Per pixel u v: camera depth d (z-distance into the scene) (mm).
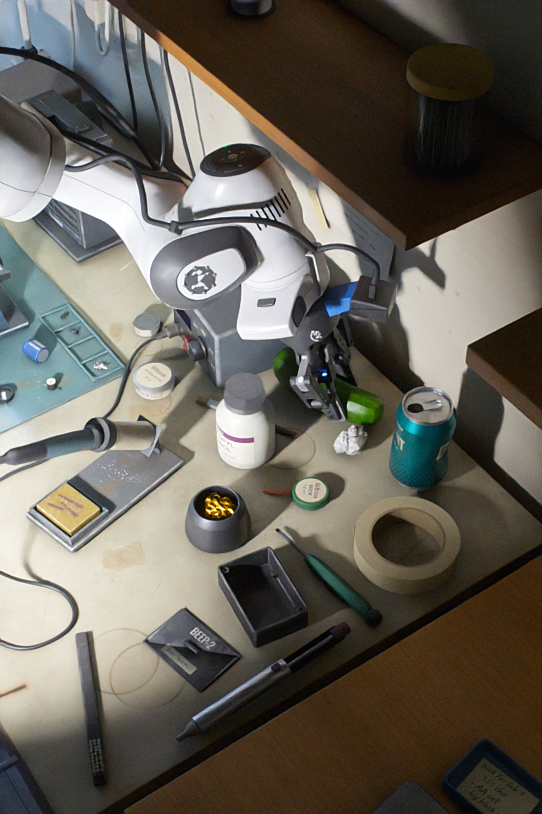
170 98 1778
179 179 1351
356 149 1140
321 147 1142
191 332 1523
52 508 1361
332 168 1120
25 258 1690
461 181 1104
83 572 1332
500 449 1425
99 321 1606
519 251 1240
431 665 1226
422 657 1232
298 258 1300
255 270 1291
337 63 1241
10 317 1592
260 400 1380
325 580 1308
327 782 1142
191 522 1335
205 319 1470
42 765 1178
